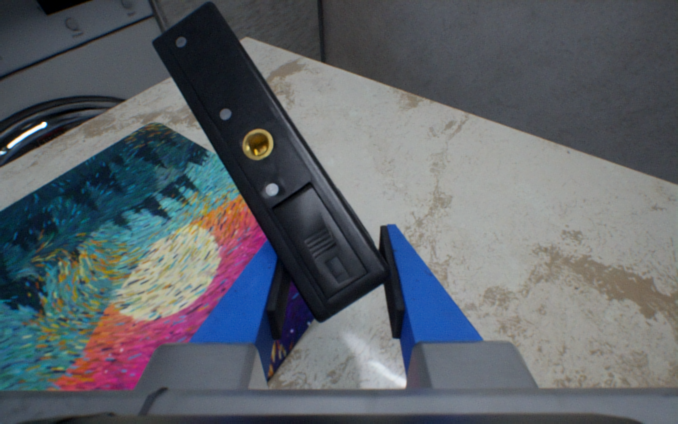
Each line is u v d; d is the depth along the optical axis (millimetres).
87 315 226
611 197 287
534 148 329
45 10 492
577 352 207
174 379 52
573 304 227
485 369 52
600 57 686
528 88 810
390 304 77
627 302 227
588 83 730
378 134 349
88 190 301
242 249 257
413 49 915
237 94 80
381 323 221
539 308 226
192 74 83
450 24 814
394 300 71
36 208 288
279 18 860
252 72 80
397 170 314
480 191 295
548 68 755
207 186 301
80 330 219
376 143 339
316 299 71
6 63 483
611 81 703
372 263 70
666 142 720
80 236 268
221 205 286
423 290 71
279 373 203
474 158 322
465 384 50
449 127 354
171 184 303
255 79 80
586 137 809
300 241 73
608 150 800
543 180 301
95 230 272
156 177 310
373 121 363
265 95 79
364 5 911
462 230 268
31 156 338
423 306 67
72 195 297
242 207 284
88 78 583
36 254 258
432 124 358
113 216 281
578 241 259
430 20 835
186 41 84
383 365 205
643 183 296
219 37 83
